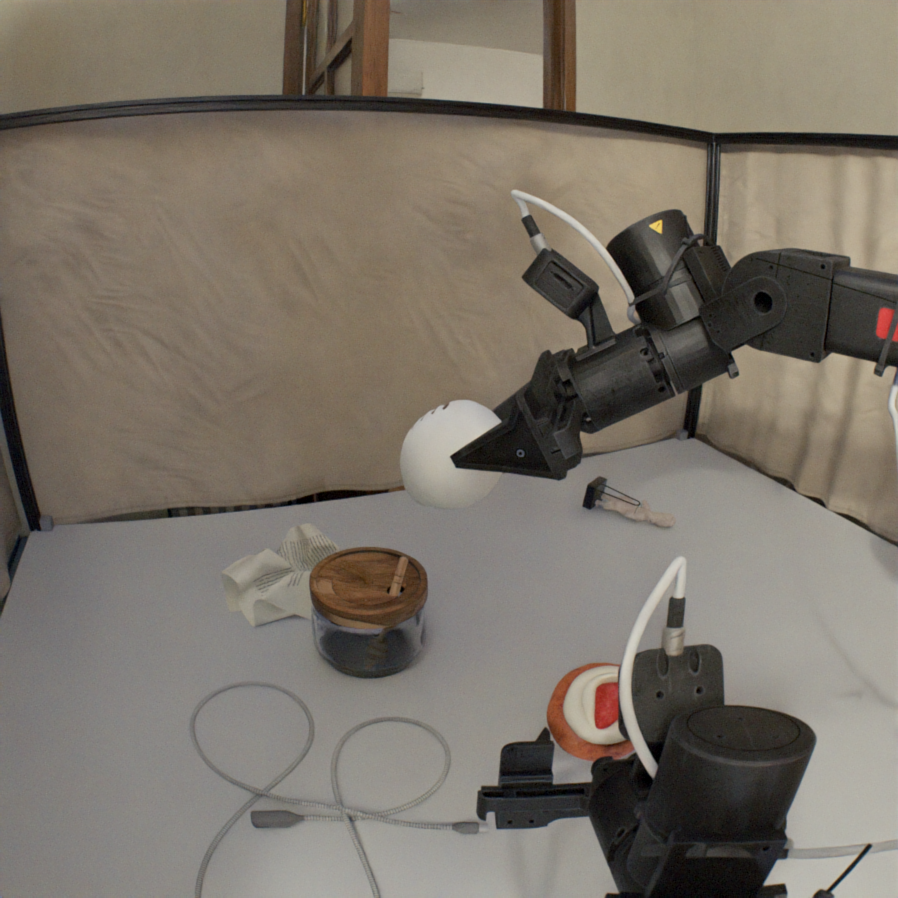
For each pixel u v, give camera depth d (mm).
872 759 362
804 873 261
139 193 754
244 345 847
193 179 775
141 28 1414
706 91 2077
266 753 444
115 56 1406
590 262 1034
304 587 659
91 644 545
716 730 183
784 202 936
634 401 400
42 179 683
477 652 604
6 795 302
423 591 568
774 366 989
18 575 634
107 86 1419
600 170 1001
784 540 782
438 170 900
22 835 265
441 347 967
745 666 543
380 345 921
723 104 2008
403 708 519
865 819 293
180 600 654
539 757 278
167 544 770
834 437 866
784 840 132
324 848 346
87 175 714
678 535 825
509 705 524
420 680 559
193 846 323
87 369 769
